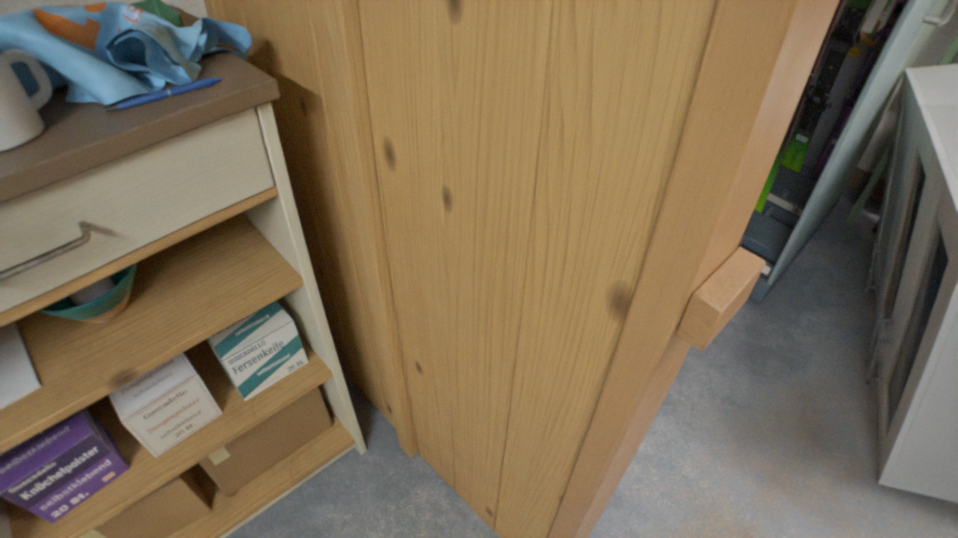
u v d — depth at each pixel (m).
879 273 1.689
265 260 0.850
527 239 0.526
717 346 1.537
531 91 0.419
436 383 0.916
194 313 0.756
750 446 1.283
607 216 0.425
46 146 0.466
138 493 0.791
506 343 0.656
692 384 1.432
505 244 0.554
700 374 1.459
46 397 0.629
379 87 0.589
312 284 0.841
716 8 0.256
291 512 1.133
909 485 1.139
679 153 0.319
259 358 0.913
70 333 0.715
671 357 0.467
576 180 0.432
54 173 0.457
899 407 1.108
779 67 0.258
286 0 0.658
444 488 1.198
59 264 0.523
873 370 1.361
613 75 0.353
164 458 0.842
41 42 0.463
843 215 2.097
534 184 0.479
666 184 0.342
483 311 0.661
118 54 0.558
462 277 0.659
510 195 0.508
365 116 0.631
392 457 1.253
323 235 0.996
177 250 0.865
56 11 0.497
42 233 0.494
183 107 0.527
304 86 0.743
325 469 1.220
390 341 0.930
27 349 0.687
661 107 0.337
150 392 0.794
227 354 0.862
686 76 0.312
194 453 0.854
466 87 0.477
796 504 1.159
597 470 0.592
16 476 0.669
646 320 0.415
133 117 0.512
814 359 1.500
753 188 0.356
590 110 0.384
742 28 0.250
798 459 1.250
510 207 0.517
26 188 0.445
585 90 0.378
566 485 0.682
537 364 0.624
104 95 0.506
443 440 1.053
